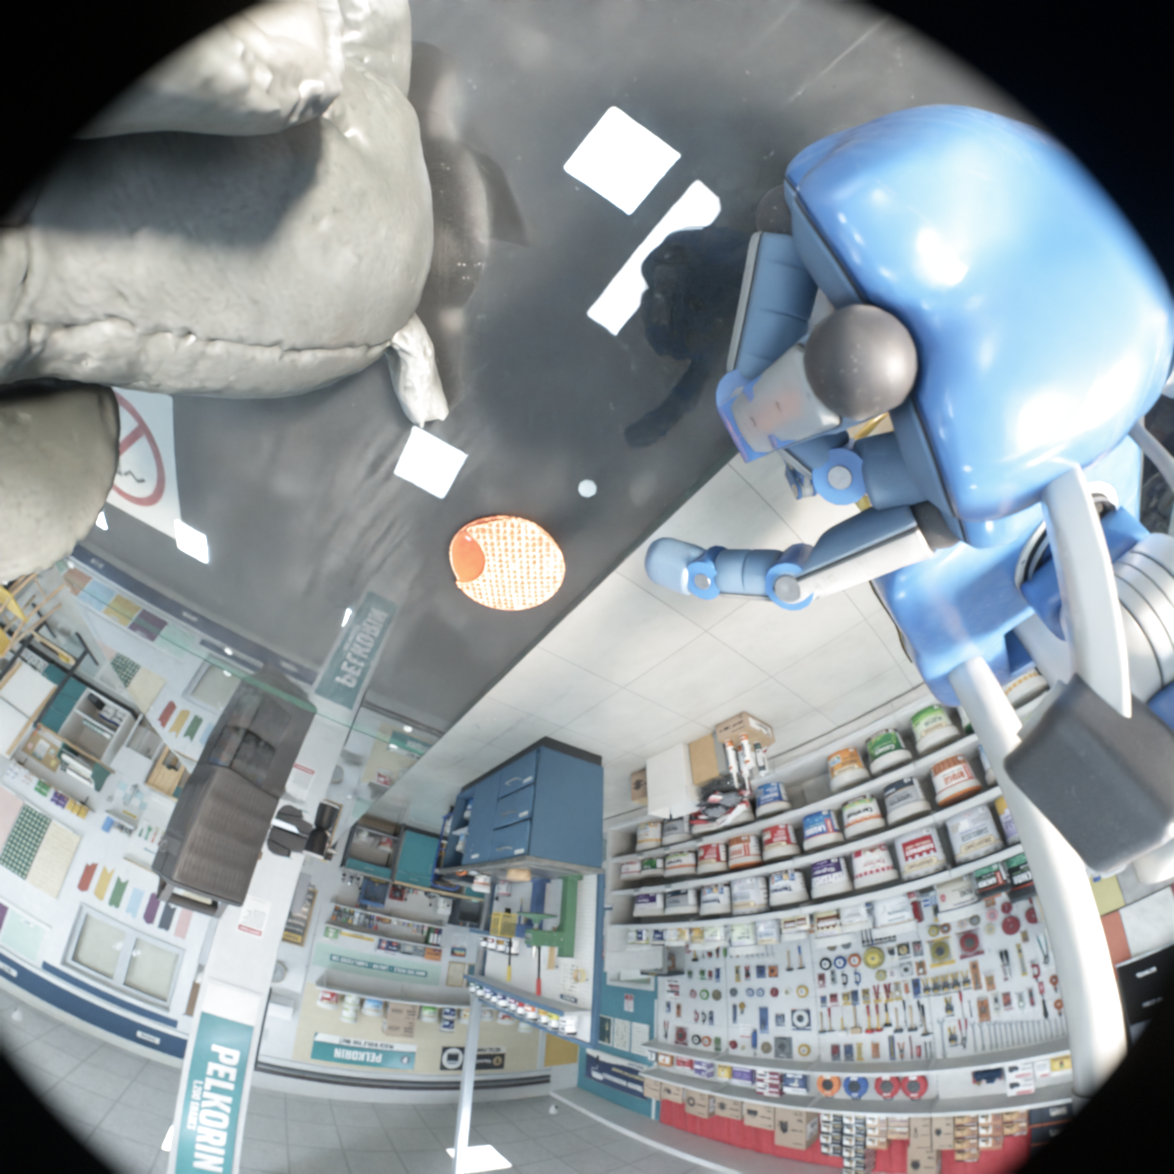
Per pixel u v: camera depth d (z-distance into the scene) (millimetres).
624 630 1807
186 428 188
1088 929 115
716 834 2896
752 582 124
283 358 91
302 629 347
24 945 1419
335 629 343
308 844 1145
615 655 1947
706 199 107
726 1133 2433
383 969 4267
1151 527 805
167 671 456
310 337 90
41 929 1693
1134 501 142
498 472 222
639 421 194
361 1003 3804
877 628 1663
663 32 51
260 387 98
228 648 386
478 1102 3592
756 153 87
